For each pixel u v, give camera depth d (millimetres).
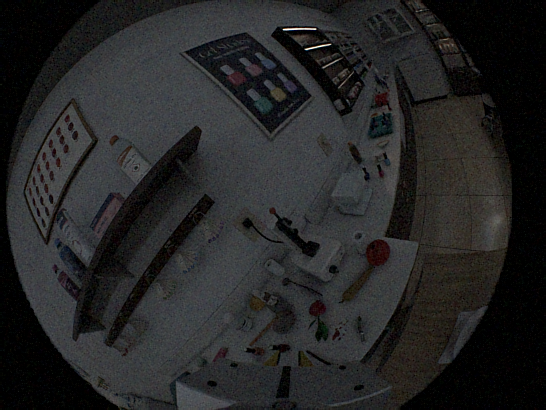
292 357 274
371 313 243
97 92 274
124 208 260
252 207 588
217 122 521
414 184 880
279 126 622
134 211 319
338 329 271
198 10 401
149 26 301
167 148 446
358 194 532
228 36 498
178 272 460
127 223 320
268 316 453
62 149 218
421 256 676
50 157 178
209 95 501
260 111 592
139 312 368
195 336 448
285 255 639
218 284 525
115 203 284
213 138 517
